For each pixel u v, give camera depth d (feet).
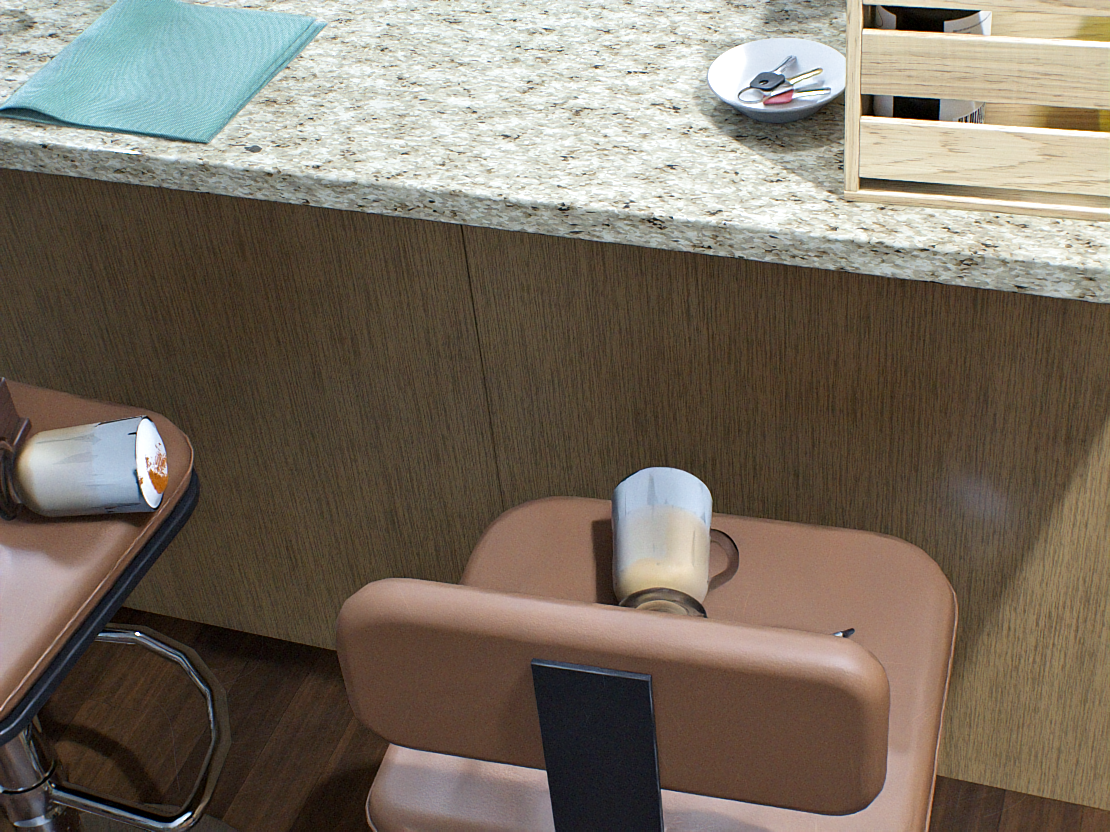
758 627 3.385
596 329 5.739
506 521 4.742
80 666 7.371
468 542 6.606
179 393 6.616
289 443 6.588
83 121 4.688
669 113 4.472
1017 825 6.361
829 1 4.841
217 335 6.349
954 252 3.928
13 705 4.486
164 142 4.589
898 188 4.080
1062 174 3.907
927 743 4.078
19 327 6.681
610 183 4.253
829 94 4.376
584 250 5.550
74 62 4.859
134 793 6.836
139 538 4.854
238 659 7.320
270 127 4.598
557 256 5.602
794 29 4.741
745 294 5.450
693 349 5.657
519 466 6.259
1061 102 3.799
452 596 3.508
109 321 6.492
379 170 4.391
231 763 6.905
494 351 5.950
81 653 4.709
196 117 4.637
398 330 6.036
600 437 6.039
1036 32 4.042
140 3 5.075
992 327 5.226
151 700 7.192
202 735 7.027
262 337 6.278
